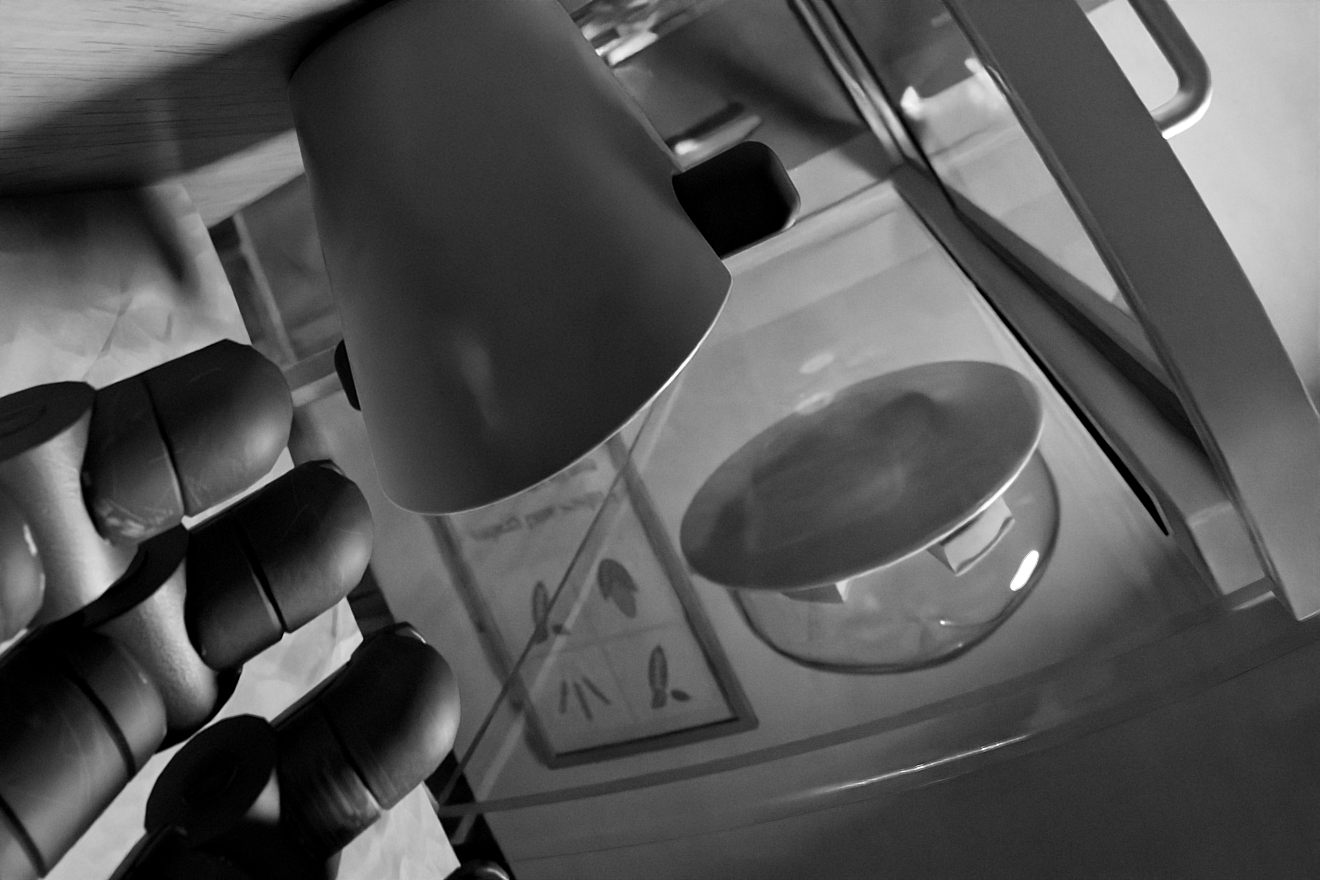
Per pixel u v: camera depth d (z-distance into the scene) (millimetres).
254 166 299
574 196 170
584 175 173
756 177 175
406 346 165
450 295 163
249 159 285
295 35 192
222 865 92
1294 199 1044
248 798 99
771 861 1217
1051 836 1039
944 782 1128
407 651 121
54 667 95
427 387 160
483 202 168
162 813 100
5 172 183
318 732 109
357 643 224
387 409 169
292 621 117
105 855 125
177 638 107
